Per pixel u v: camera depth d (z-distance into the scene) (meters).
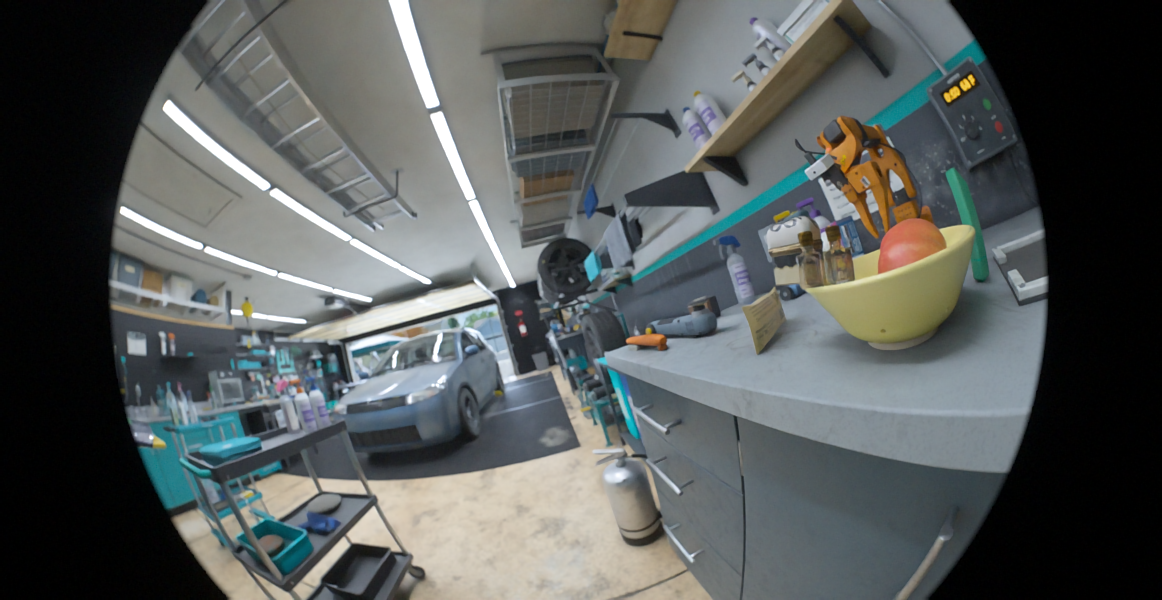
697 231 1.141
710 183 0.958
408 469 1.801
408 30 0.667
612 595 0.486
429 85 1.056
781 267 0.205
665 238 1.434
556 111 1.271
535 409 3.312
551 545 0.829
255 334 2.856
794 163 0.559
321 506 0.458
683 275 1.355
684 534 0.475
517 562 0.723
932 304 0.063
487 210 2.853
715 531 0.324
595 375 3.686
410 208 2.047
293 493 0.932
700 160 0.779
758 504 0.218
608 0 0.823
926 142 0.149
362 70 0.754
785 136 0.550
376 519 0.957
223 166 0.491
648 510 0.761
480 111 1.448
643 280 1.866
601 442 1.888
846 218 0.271
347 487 1.315
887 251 0.112
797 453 0.168
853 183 0.210
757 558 0.197
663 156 1.206
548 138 1.544
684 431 0.415
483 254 4.216
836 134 0.212
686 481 0.405
